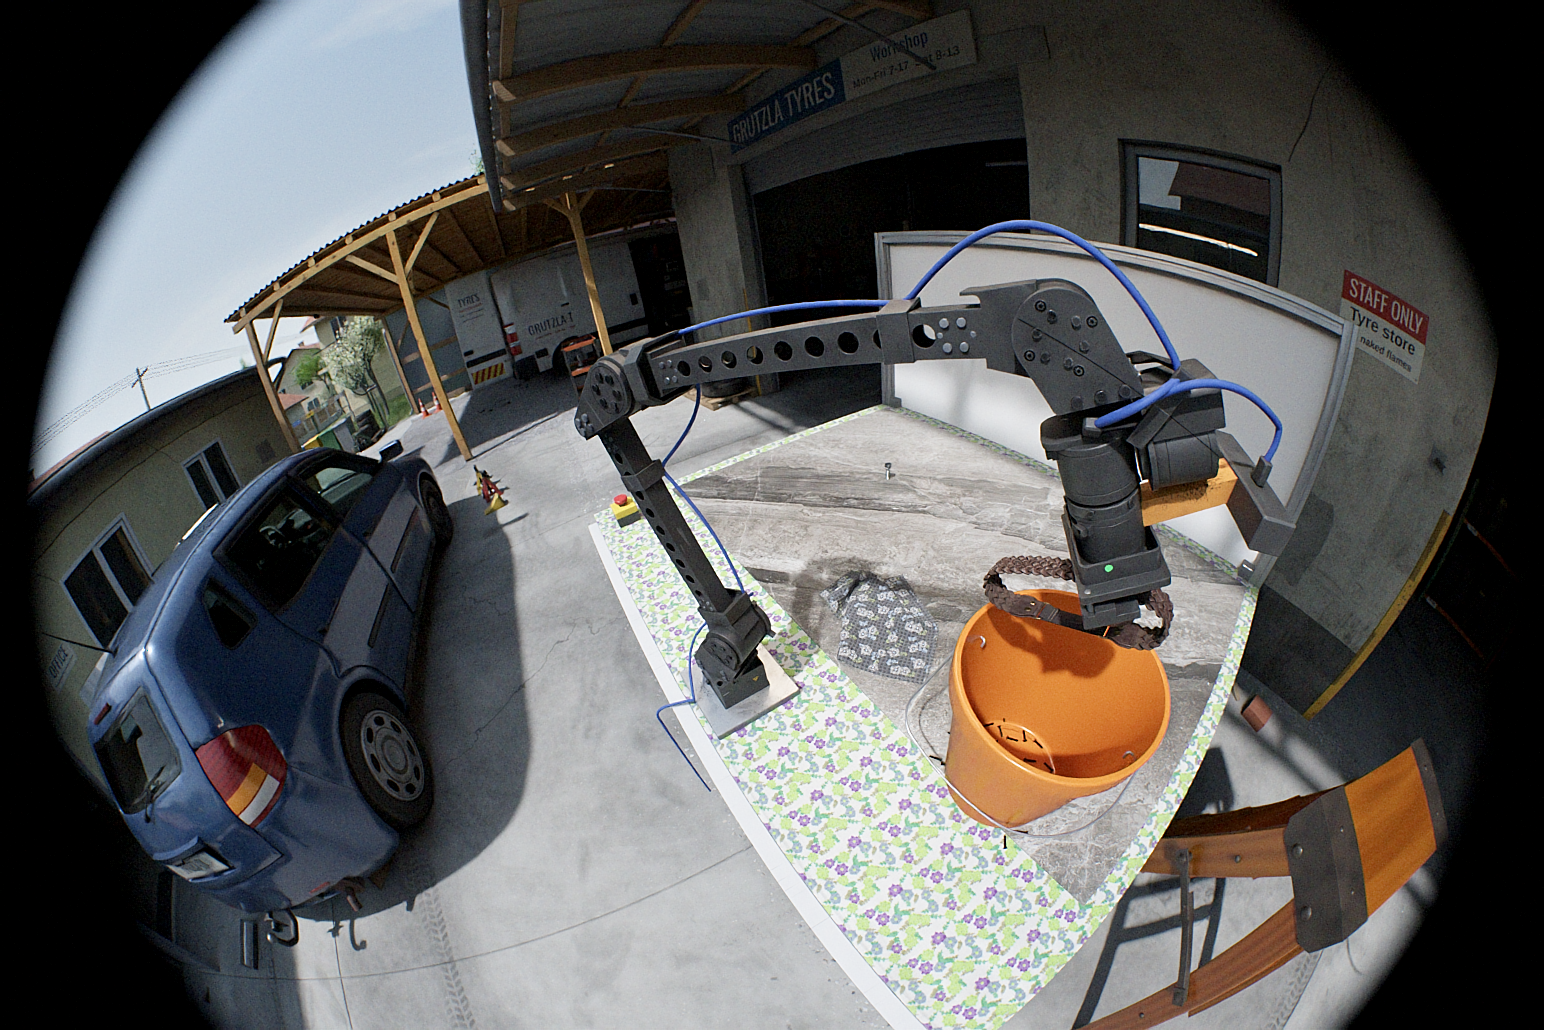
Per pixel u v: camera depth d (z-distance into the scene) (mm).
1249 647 1218
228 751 452
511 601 2367
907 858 484
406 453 5916
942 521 1067
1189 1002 232
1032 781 317
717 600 601
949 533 1026
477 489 3706
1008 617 502
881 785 581
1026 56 882
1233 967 197
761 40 1542
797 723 689
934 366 1471
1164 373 186
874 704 698
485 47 695
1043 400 1149
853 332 273
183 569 521
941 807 535
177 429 1464
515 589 2457
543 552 2745
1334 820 171
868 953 385
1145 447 202
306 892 567
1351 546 676
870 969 368
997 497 1121
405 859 1076
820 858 504
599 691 1797
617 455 522
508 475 3981
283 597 1241
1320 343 365
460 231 4368
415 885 994
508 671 1924
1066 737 523
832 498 1212
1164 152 782
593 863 1176
